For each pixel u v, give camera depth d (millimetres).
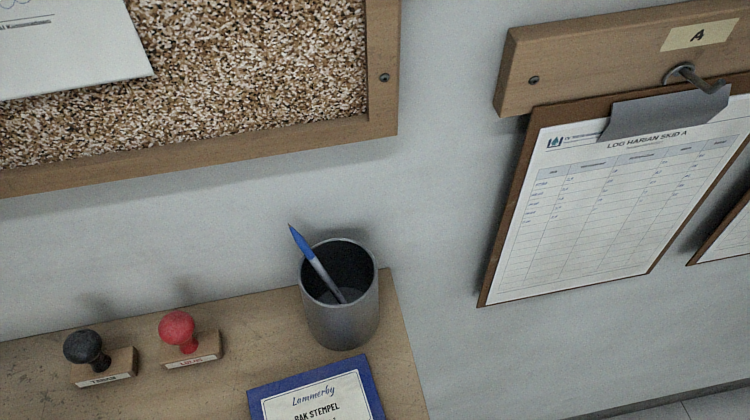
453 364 898
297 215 501
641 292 822
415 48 381
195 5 311
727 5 395
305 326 567
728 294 906
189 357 529
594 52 395
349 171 468
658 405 1473
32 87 324
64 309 541
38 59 314
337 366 527
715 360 1223
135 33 315
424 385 950
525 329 843
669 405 1484
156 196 443
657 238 636
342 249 527
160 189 438
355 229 538
